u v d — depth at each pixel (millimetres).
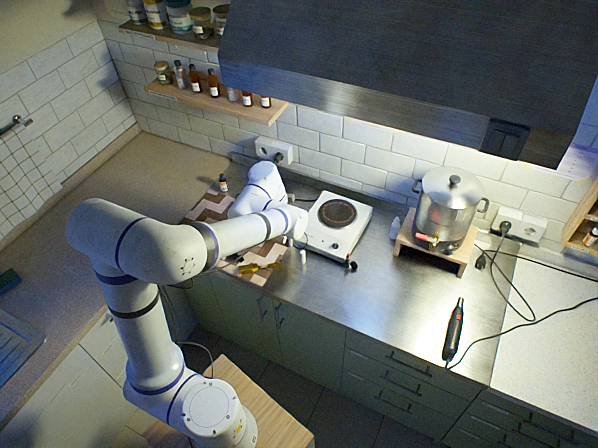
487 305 1526
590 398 1296
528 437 1432
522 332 1451
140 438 2117
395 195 1782
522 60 841
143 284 933
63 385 1577
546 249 1604
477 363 1387
